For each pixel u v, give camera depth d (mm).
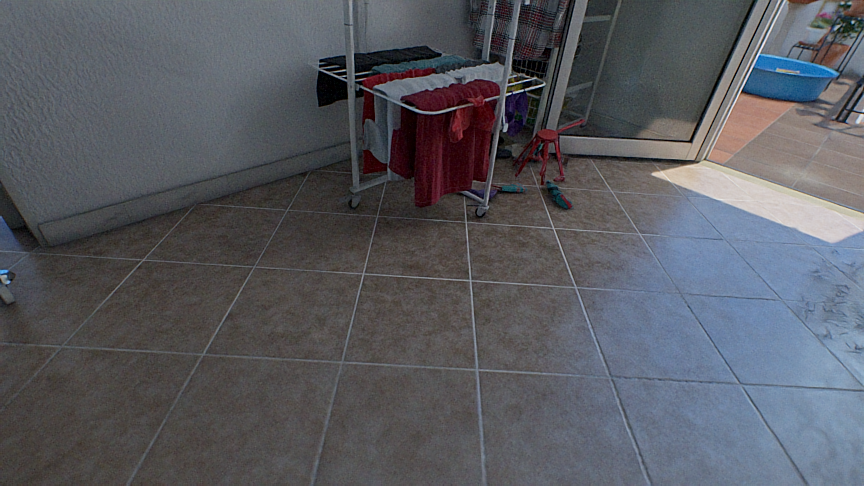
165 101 1262
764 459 854
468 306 1150
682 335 1120
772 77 3159
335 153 1774
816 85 3137
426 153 1229
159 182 1356
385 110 1282
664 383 989
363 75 1431
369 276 1220
